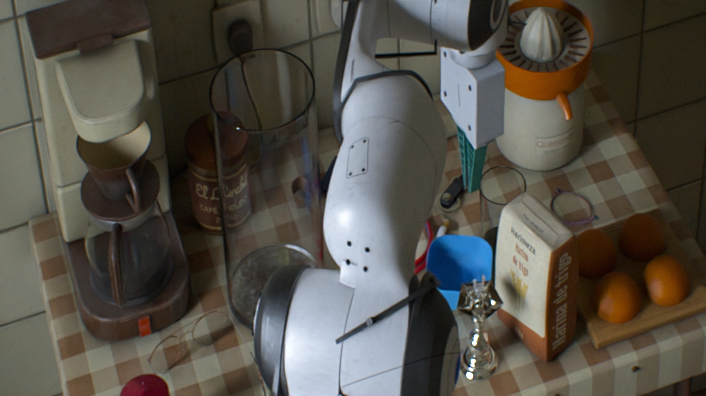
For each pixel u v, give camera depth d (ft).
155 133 8.099
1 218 8.543
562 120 8.484
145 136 7.772
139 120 7.526
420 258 8.254
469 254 8.193
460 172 8.681
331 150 8.833
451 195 8.517
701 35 9.567
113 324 7.927
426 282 5.481
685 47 9.571
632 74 9.535
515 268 7.689
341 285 5.535
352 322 5.454
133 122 7.503
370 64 5.894
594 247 8.067
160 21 8.284
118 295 7.744
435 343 5.416
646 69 9.553
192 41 8.405
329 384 5.490
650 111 9.727
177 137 8.663
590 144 8.778
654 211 8.365
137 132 7.822
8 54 8.088
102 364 7.924
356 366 5.442
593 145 8.772
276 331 5.523
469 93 6.783
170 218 8.345
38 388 9.177
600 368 7.783
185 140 8.301
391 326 5.432
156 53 8.367
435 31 6.269
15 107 8.246
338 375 5.469
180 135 8.663
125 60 7.686
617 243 8.231
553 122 8.471
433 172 5.638
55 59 7.707
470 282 8.143
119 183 7.667
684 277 7.959
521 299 7.737
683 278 7.952
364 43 6.036
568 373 7.768
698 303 7.952
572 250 7.555
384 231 5.435
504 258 7.741
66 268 8.347
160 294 8.009
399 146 5.556
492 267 8.006
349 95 5.832
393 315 5.441
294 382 5.528
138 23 7.765
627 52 9.440
